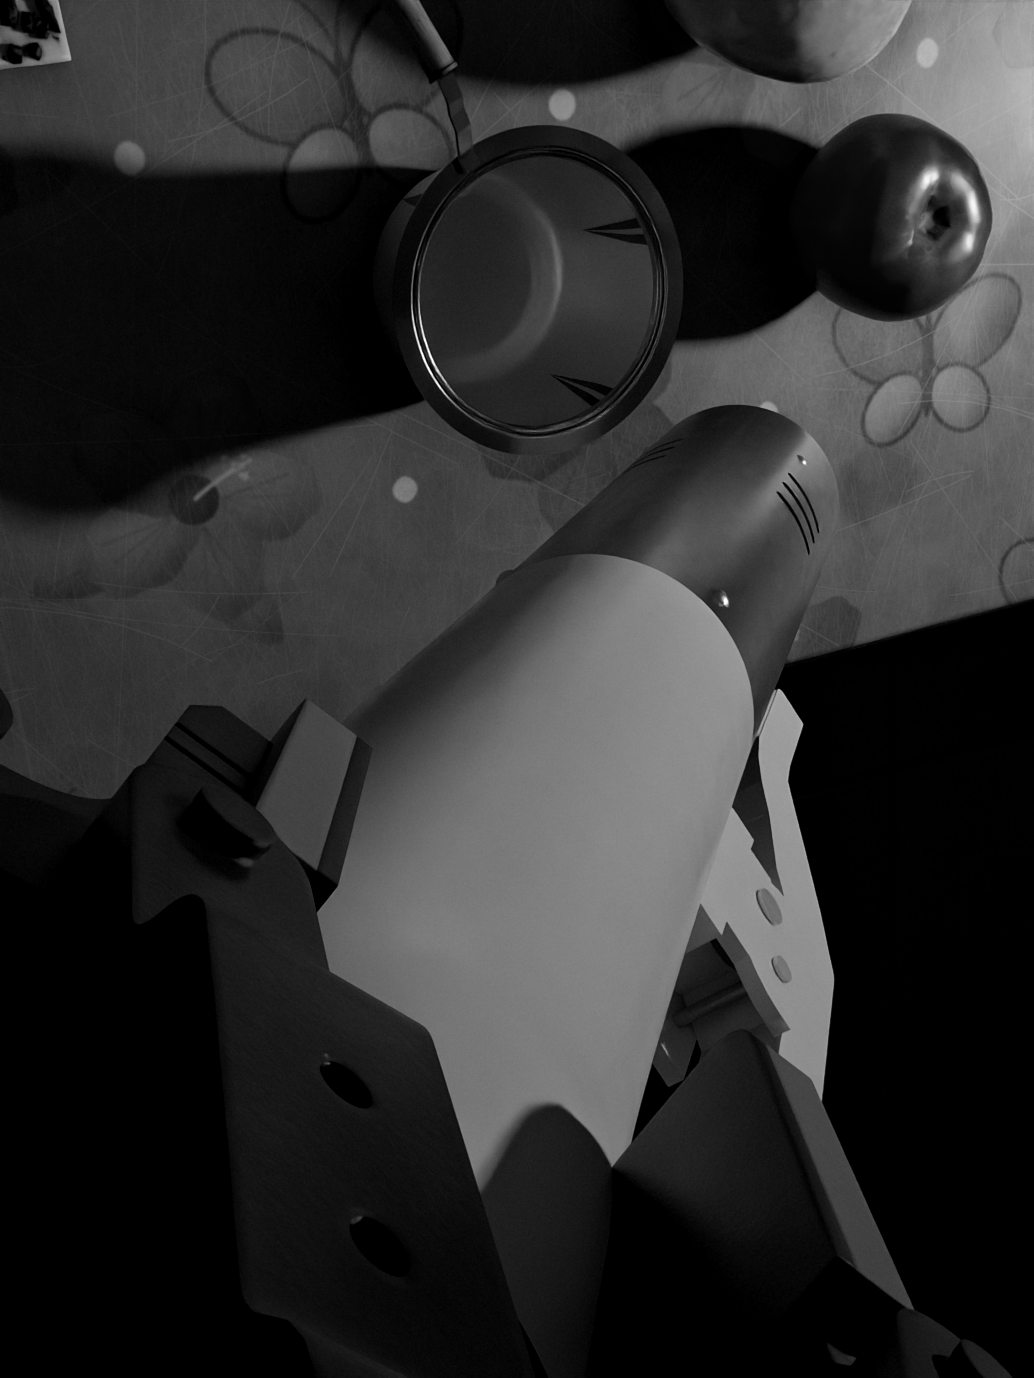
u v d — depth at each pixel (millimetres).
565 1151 134
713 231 550
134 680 517
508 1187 125
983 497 626
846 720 1580
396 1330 51
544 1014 148
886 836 1641
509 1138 128
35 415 483
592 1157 138
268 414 509
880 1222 1792
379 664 548
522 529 554
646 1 519
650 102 529
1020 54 577
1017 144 587
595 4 513
